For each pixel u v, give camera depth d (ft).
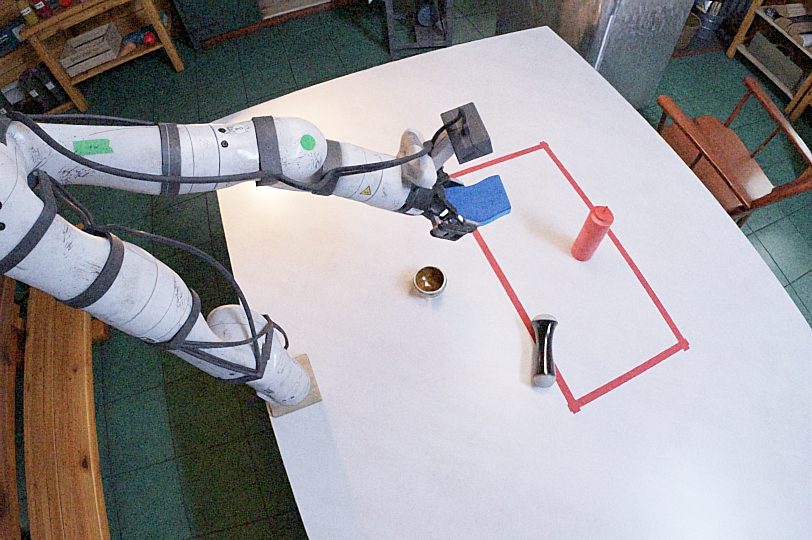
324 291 3.302
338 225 3.590
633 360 2.916
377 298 3.255
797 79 7.013
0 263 0.912
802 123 7.335
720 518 2.325
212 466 4.838
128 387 5.345
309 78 8.236
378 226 3.565
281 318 3.209
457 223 2.159
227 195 3.818
